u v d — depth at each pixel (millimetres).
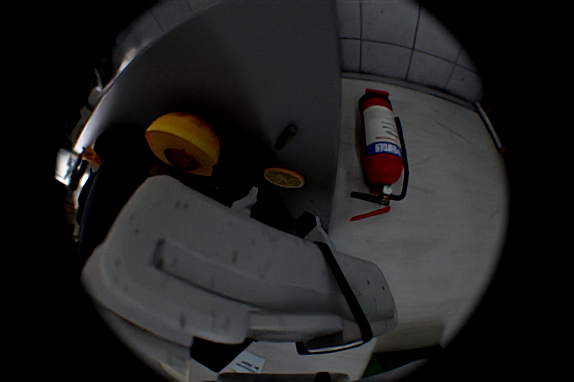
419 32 379
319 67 68
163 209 66
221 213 87
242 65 74
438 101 597
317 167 164
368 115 472
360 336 57
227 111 113
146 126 144
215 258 66
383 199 365
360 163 560
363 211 494
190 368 327
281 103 98
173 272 51
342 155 588
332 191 210
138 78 77
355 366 275
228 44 61
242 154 171
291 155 154
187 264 57
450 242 360
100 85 709
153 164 276
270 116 112
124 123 140
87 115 1181
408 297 340
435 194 443
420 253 387
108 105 104
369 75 751
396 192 489
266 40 58
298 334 56
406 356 219
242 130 133
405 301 337
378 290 104
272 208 280
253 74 79
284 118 111
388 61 624
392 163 381
